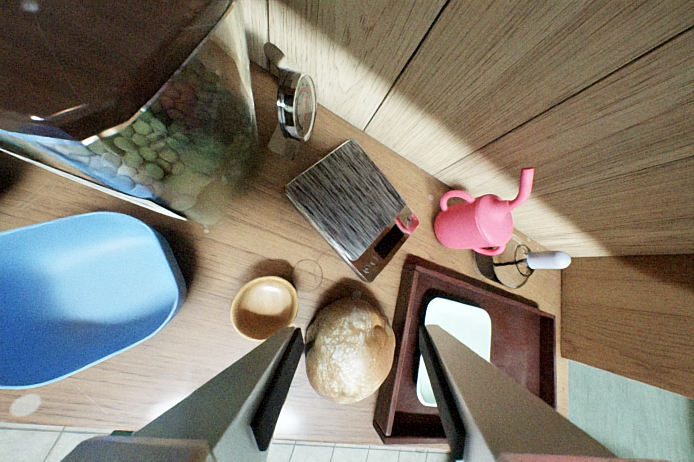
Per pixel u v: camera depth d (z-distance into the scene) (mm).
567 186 266
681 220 261
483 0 141
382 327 204
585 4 129
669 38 131
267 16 193
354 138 280
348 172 244
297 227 230
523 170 197
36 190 155
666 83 150
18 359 123
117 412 154
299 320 215
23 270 137
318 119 263
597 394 749
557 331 402
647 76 150
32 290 139
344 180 240
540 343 361
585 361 362
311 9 176
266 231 216
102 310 156
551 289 417
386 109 244
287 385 56
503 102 197
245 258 204
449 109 220
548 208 316
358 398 186
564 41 147
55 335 141
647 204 253
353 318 188
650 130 180
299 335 66
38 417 139
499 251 272
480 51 167
